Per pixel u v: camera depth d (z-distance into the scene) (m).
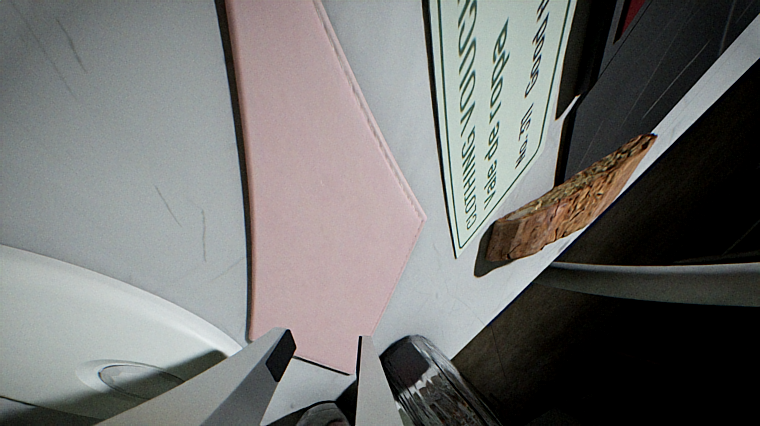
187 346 0.131
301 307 0.147
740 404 2.764
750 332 1.613
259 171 0.107
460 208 0.150
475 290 0.203
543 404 3.327
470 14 0.113
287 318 0.148
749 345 1.626
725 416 2.777
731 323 2.013
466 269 0.183
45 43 0.093
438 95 0.119
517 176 0.155
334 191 0.117
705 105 0.188
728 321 1.948
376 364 0.079
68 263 0.117
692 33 0.155
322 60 0.100
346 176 0.116
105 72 0.096
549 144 0.154
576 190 0.157
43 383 0.128
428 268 0.169
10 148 0.101
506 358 1.840
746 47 0.178
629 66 0.149
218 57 0.098
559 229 0.165
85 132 0.100
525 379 2.338
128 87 0.097
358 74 0.109
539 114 0.142
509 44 0.123
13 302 0.109
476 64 0.121
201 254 0.122
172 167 0.106
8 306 0.109
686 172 1.261
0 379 0.126
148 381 0.135
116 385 0.134
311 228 0.122
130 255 0.118
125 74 0.096
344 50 0.105
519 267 0.206
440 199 0.143
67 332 0.116
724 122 1.177
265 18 0.093
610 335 2.305
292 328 0.154
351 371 0.207
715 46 0.165
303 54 0.098
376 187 0.122
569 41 0.134
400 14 0.107
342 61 0.102
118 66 0.096
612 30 0.132
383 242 0.139
